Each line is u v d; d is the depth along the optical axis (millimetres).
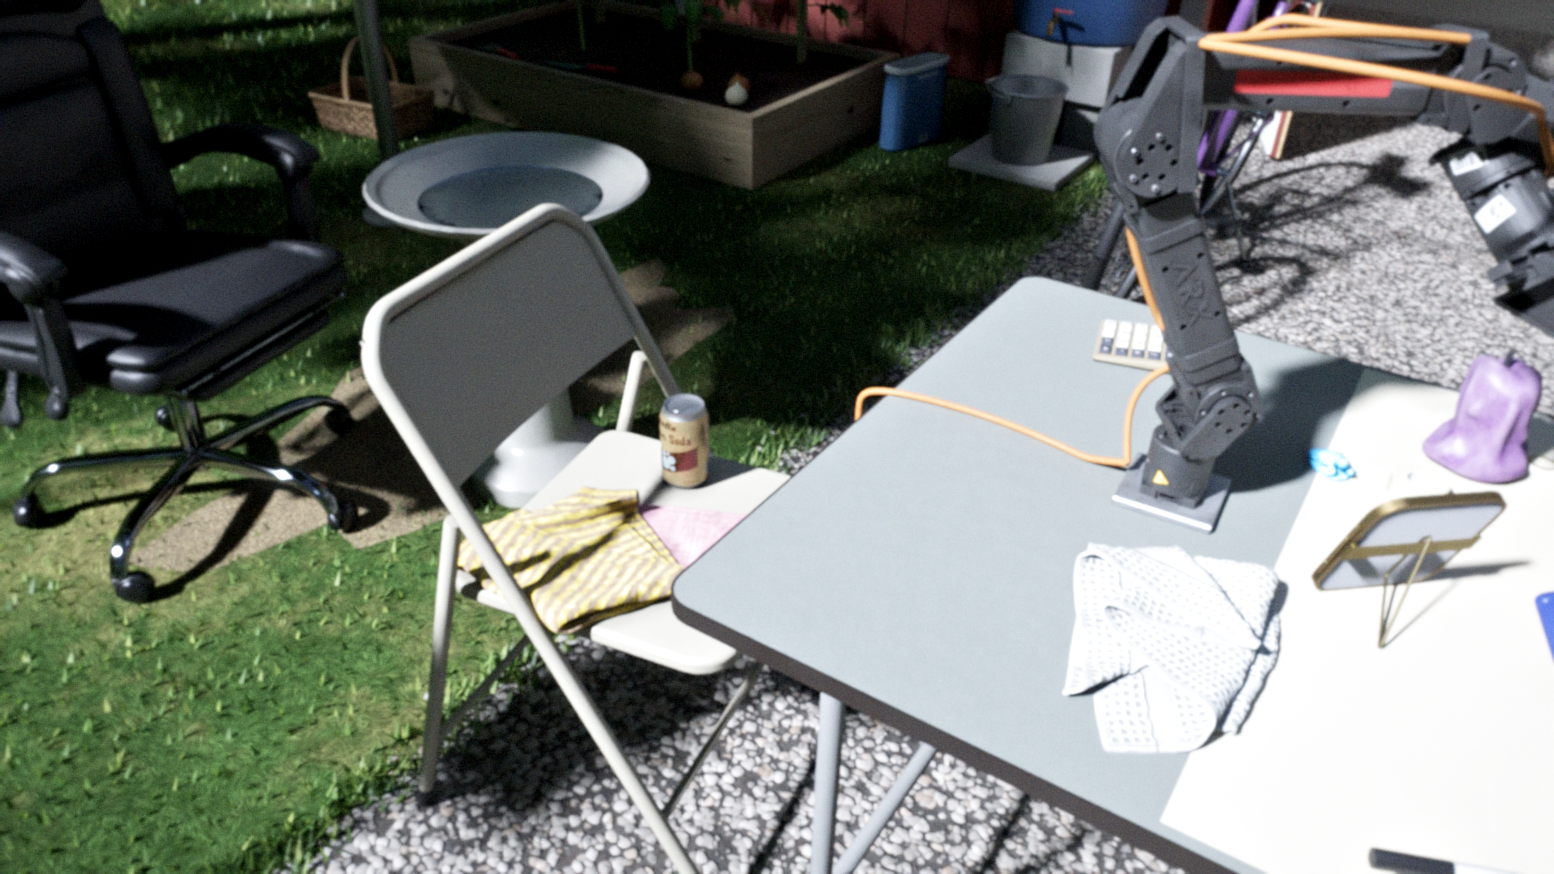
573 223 1514
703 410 1499
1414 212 3699
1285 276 3248
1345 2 6426
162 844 1561
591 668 1866
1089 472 1131
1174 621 918
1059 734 840
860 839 1333
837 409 2567
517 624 1949
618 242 3314
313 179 3691
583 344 1498
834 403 2578
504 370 1375
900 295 3078
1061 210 3594
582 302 1511
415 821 1604
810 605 953
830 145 4056
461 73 4220
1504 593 988
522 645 1703
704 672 1281
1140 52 895
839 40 5081
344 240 3289
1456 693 885
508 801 1637
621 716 1779
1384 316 3047
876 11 4919
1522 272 868
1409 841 766
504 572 1286
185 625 1926
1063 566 1005
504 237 1397
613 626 1317
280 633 1916
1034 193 3755
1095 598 951
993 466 1135
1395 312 3069
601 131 3962
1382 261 3357
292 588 2012
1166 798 793
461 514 1258
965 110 4511
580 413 2527
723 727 1553
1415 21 6064
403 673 1845
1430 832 773
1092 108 3999
